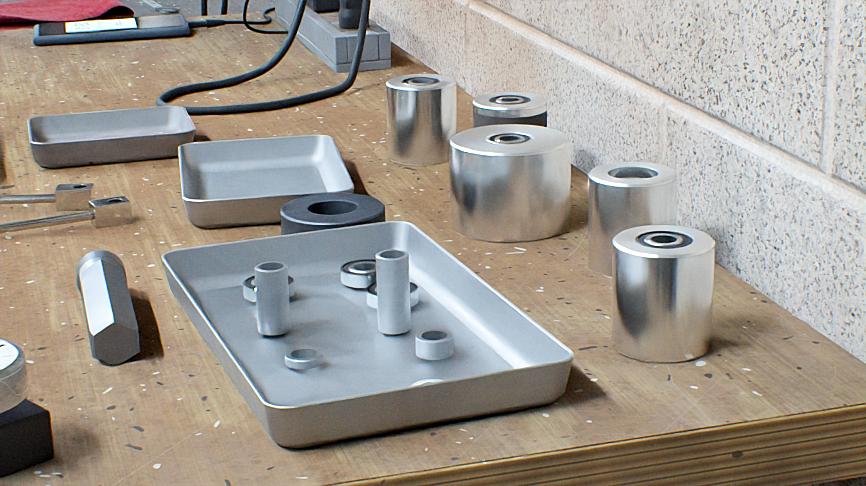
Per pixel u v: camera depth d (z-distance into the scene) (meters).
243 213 1.039
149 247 1.010
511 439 0.734
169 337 0.863
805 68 0.857
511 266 0.961
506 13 1.315
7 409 0.697
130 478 0.705
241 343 0.849
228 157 1.174
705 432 0.741
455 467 0.710
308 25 1.571
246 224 1.045
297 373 0.809
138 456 0.726
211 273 0.935
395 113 1.174
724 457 0.748
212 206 1.033
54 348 0.852
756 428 0.749
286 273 0.849
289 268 0.949
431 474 0.707
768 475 0.758
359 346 0.841
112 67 1.530
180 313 0.898
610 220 0.927
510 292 0.918
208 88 1.427
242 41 1.637
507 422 0.751
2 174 1.180
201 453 0.727
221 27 1.713
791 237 0.892
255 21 1.712
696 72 0.984
